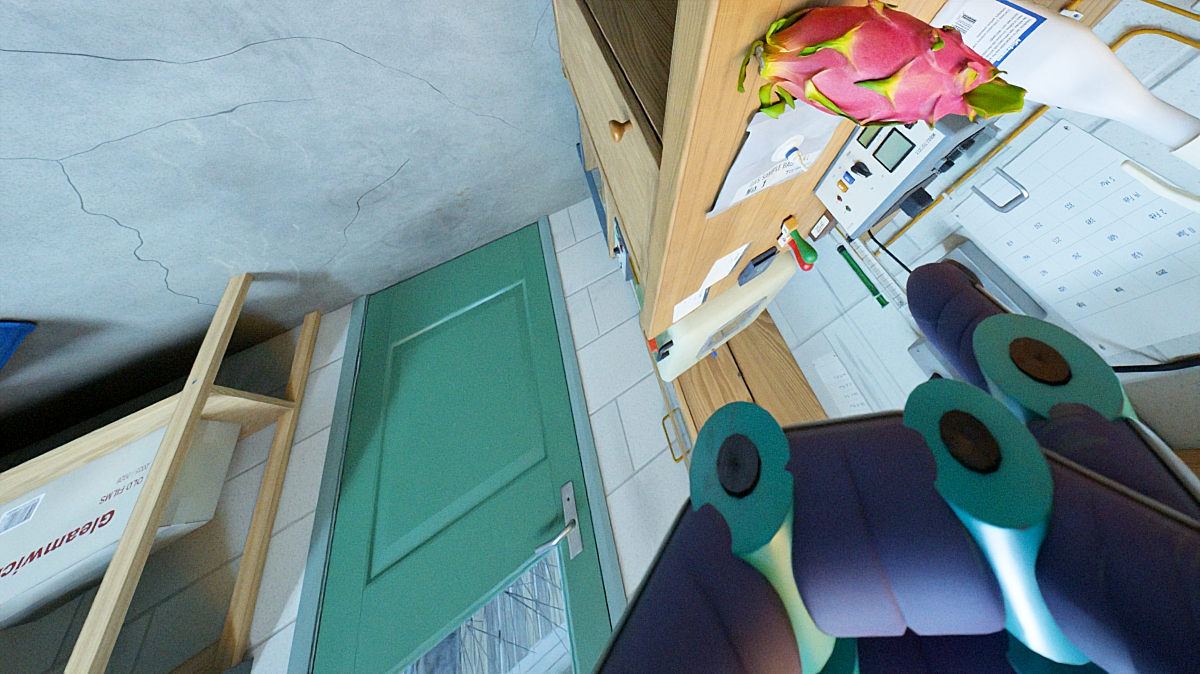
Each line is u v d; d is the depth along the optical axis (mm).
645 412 1382
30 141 780
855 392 945
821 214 723
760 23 219
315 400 1369
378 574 1092
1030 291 531
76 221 913
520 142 1511
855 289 866
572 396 1401
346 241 1384
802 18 220
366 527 1152
